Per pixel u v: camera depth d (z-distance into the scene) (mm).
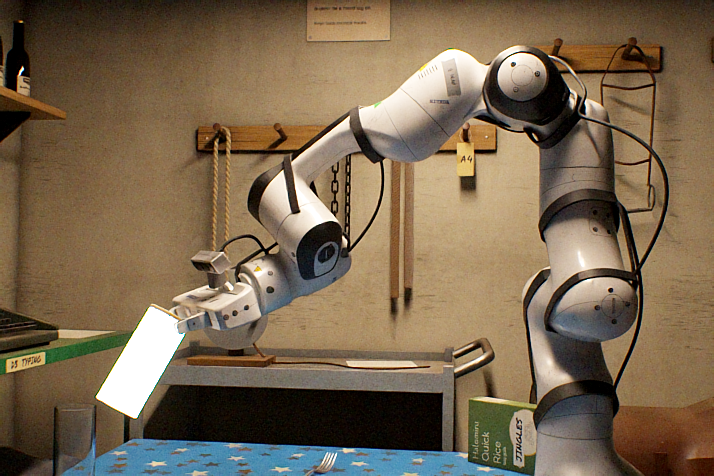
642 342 2298
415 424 2360
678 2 2315
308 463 1686
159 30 2478
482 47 2371
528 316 1297
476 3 2377
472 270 2355
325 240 1286
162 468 1627
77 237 2487
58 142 2503
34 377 2489
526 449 1620
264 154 2432
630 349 1240
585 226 1197
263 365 2109
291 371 1899
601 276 1142
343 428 2382
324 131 1338
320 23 2421
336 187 2405
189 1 2471
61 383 2479
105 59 2494
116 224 2475
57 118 2239
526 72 1169
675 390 2284
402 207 2383
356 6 2411
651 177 2309
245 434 2413
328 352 2348
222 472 1603
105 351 2467
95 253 2480
